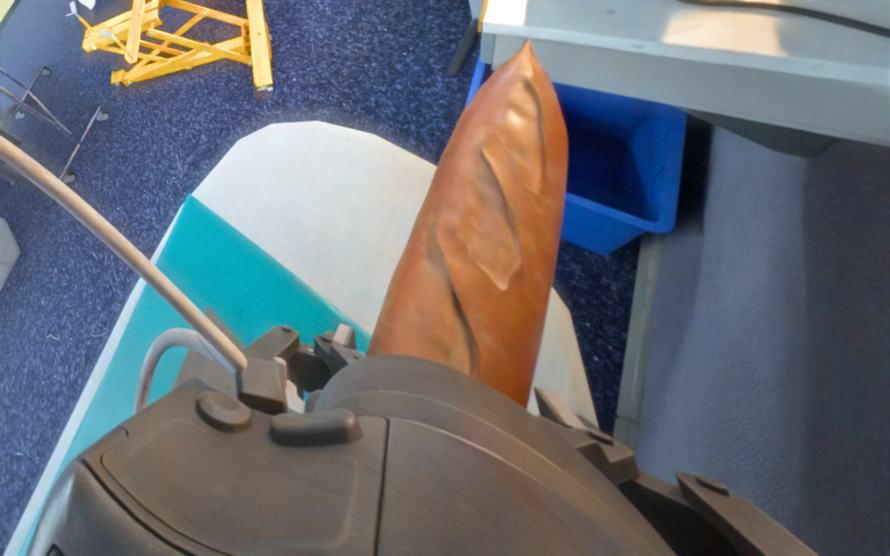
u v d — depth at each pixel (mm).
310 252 376
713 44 285
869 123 264
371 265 337
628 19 327
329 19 1420
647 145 636
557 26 360
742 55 275
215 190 489
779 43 264
